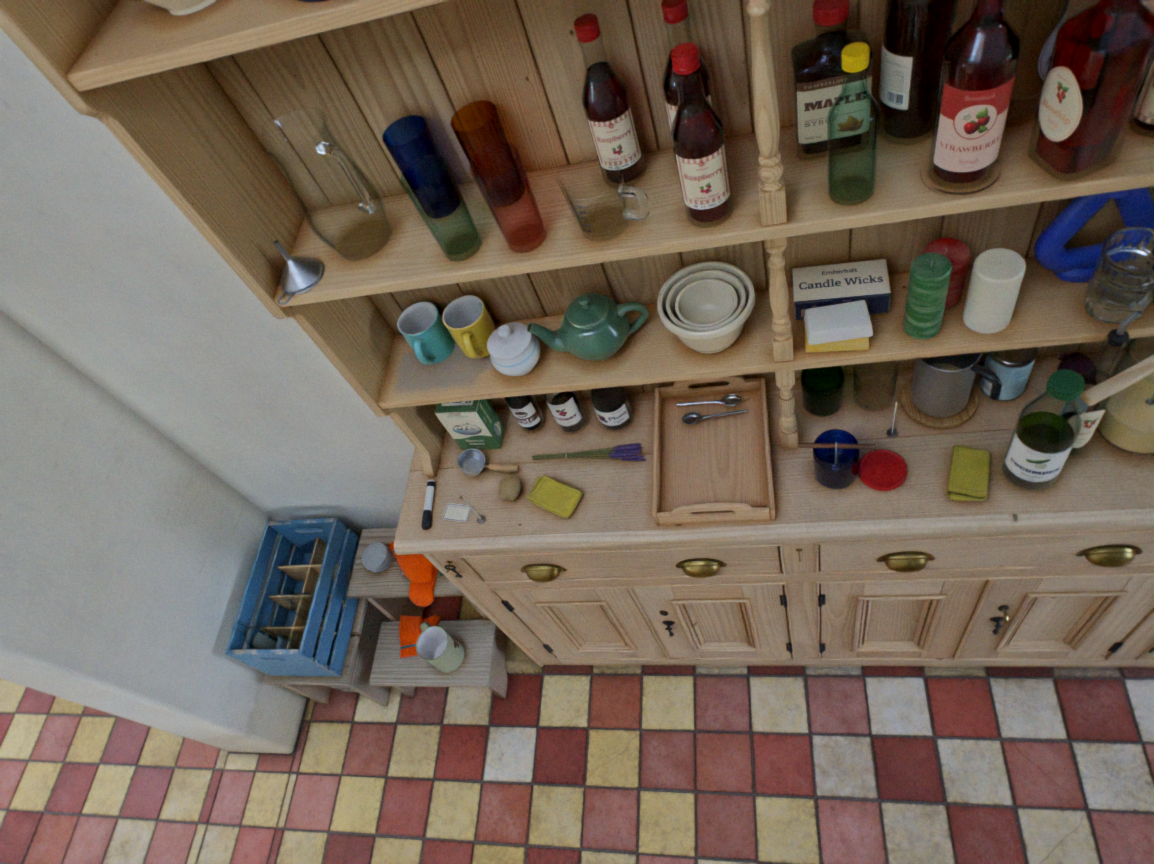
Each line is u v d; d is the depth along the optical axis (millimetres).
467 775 2279
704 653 2168
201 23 844
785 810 2012
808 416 1538
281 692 2419
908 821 1928
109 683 1824
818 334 1231
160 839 2425
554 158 1174
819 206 996
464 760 2305
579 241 1081
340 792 2353
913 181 976
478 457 1684
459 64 1055
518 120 1122
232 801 2429
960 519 1349
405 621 2344
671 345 1364
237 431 1999
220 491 2232
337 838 2281
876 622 1883
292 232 1258
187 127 1045
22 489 1655
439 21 1006
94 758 2646
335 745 2439
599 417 1614
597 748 2221
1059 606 1708
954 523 1350
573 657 2303
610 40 1010
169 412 1945
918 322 1206
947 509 1363
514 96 1090
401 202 1244
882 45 941
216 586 2185
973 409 1439
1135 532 1362
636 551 1611
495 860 2134
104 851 2453
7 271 1533
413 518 1661
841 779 2016
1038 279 1237
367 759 2386
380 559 2202
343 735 2450
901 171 991
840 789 2005
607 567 1696
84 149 1259
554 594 1865
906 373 1531
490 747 2305
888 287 1246
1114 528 1362
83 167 1291
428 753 2345
